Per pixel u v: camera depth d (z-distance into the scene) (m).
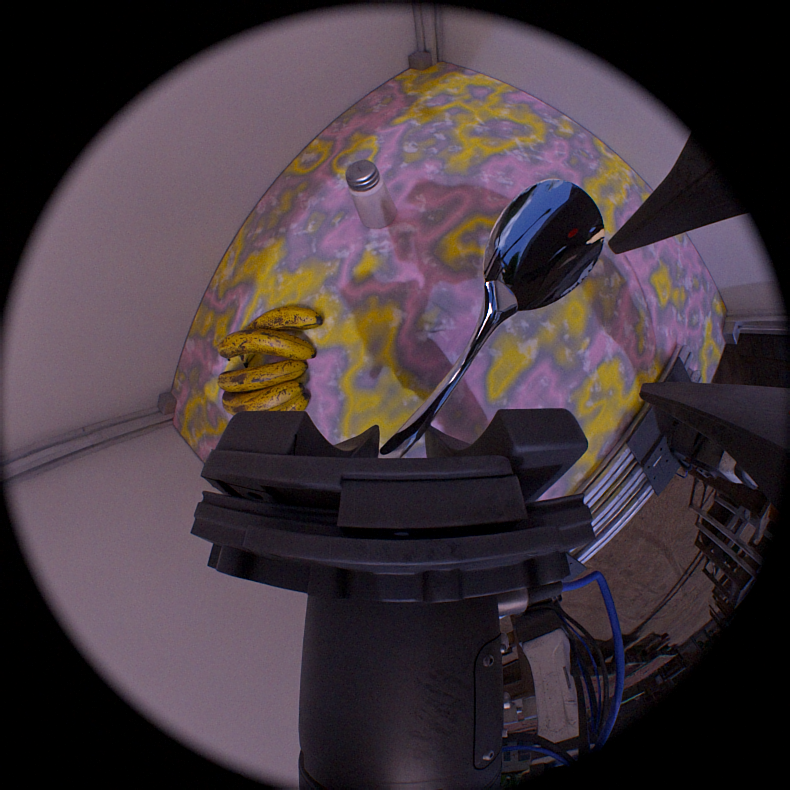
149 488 0.297
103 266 0.140
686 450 0.201
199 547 0.300
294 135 0.236
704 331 0.220
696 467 0.170
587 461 0.322
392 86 0.215
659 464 0.254
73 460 0.179
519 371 0.314
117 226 0.125
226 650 0.186
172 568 0.232
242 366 0.378
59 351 0.123
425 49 0.141
